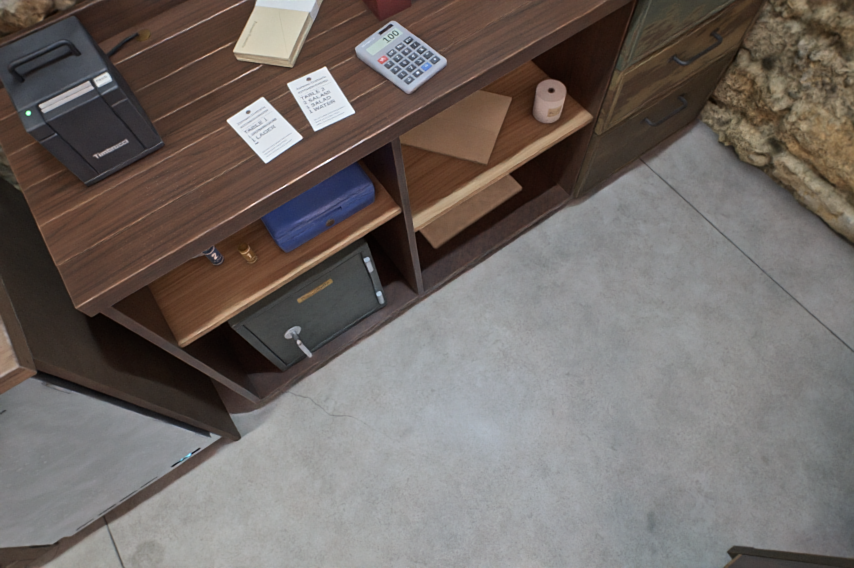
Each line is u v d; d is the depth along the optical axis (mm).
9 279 907
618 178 1899
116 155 882
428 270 1711
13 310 861
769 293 1692
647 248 1782
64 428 989
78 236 862
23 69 821
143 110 946
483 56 964
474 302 1743
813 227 1775
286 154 903
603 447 1537
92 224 870
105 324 1170
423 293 1682
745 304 1682
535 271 1774
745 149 1841
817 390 1564
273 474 1564
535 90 1495
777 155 1777
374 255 1745
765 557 1230
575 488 1498
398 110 926
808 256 1734
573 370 1633
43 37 847
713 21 1347
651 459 1516
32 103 792
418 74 936
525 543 1450
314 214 1138
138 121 858
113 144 864
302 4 1016
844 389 1560
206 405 1485
